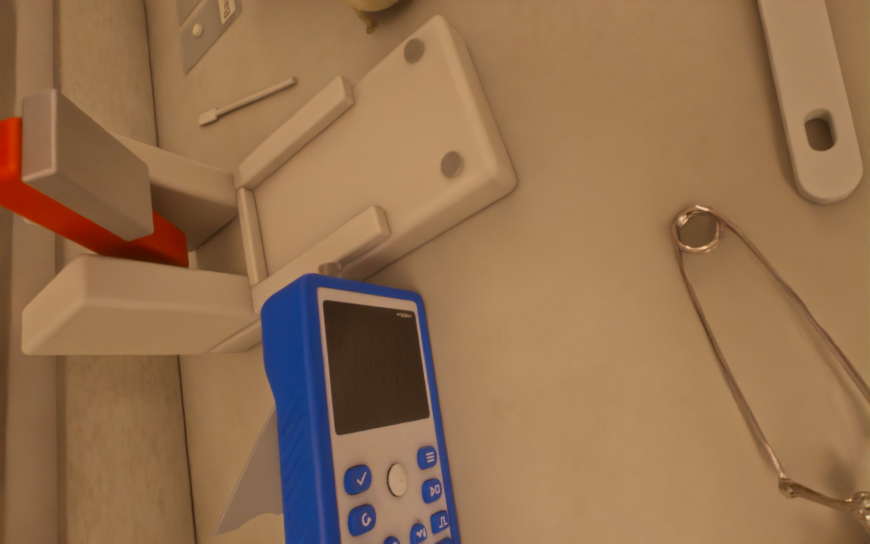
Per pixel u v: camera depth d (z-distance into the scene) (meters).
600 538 0.204
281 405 0.193
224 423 0.356
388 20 0.317
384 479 0.205
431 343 0.264
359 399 0.206
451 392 0.253
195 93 0.445
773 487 0.174
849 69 0.178
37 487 0.310
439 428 0.248
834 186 0.167
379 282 0.291
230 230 0.332
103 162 0.215
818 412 0.170
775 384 0.178
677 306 0.199
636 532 0.196
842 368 0.168
